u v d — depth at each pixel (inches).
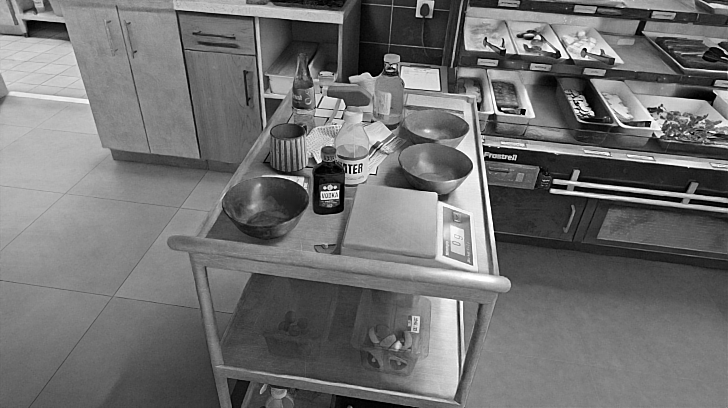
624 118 84.93
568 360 69.15
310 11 80.26
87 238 85.92
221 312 73.58
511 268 84.25
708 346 72.24
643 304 78.63
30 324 70.28
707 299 80.16
